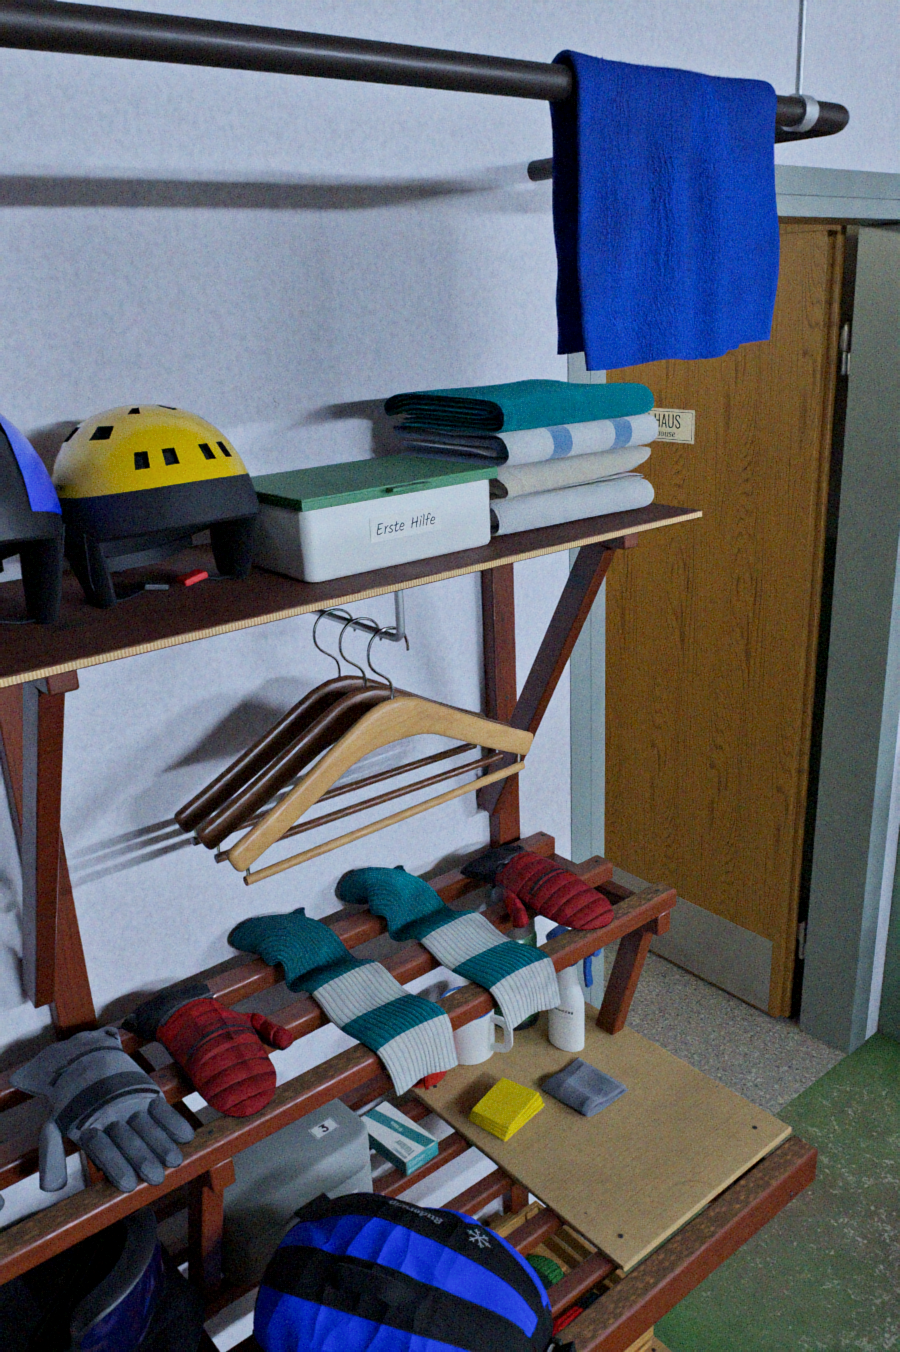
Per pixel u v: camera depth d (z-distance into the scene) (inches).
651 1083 61.02
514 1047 64.53
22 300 42.54
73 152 42.46
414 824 62.65
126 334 45.49
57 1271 47.77
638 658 116.27
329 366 52.11
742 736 107.79
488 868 60.79
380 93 50.45
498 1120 57.72
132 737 49.96
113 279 44.61
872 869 101.65
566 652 56.56
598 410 48.74
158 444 37.43
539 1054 63.83
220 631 36.90
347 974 52.57
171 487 36.99
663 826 119.48
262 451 50.86
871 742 97.37
